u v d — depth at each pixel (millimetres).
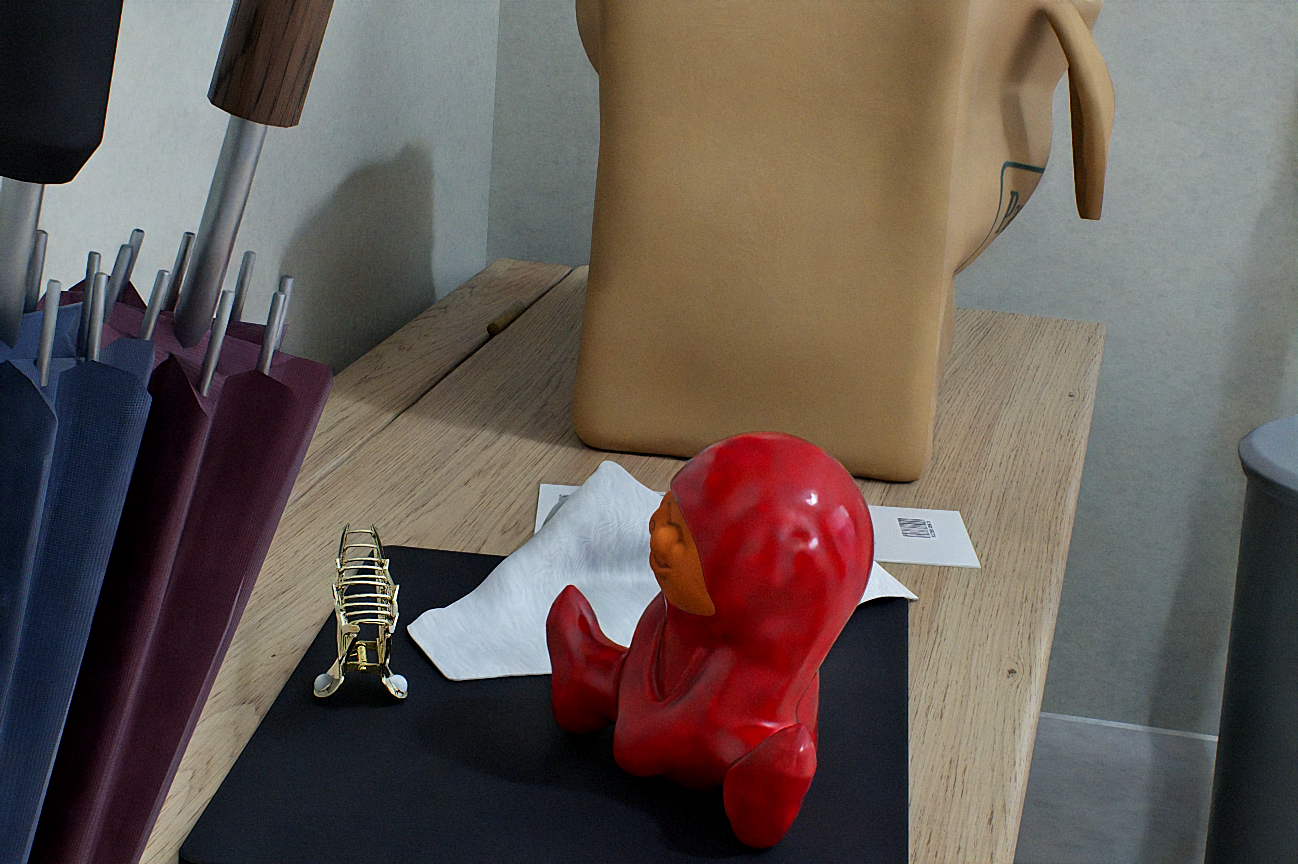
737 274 1206
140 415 571
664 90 1195
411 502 1149
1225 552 1682
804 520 812
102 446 570
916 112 1196
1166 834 1724
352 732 883
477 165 1683
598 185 1214
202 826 803
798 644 819
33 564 578
